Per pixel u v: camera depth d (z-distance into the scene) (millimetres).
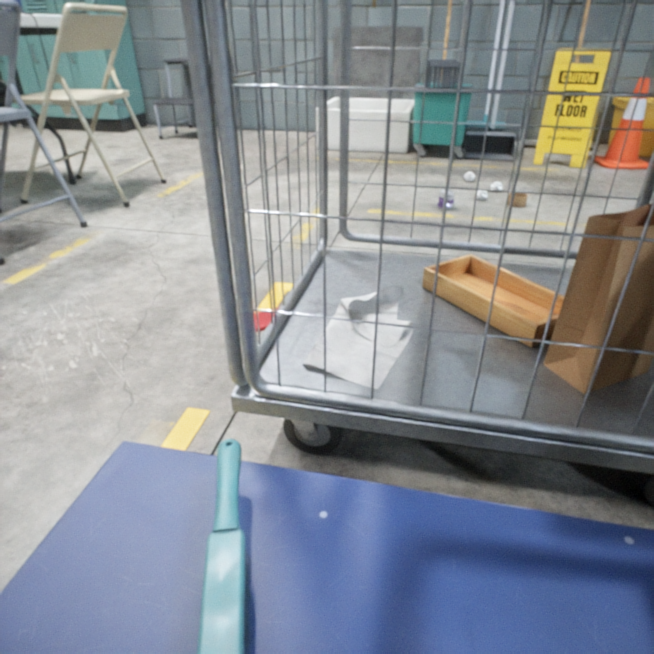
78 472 900
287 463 919
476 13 3215
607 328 766
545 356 913
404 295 1120
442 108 2879
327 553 554
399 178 2655
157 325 1344
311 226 2012
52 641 474
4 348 1246
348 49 1108
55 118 3841
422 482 881
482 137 3189
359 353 914
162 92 3911
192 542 566
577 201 2308
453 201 2177
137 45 3764
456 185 2539
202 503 612
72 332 1312
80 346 1255
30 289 1526
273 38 3541
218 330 1322
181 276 1608
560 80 2790
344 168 1244
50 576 530
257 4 3453
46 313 1399
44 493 859
